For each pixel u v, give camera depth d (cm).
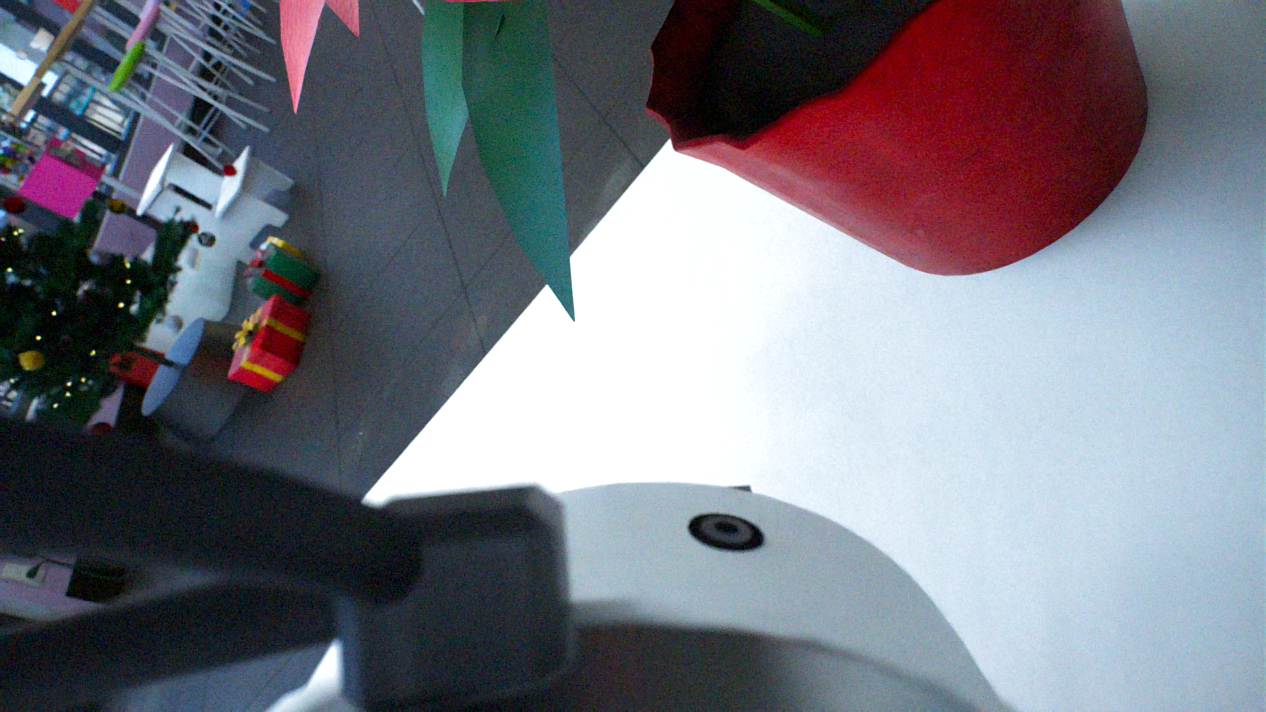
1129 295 27.9
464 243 267.5
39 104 616.5
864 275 36.0
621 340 46.4
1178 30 31.2
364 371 278.0
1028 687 24.9
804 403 35.2
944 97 24.7
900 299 34.1
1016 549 26.8
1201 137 28.8
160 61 551.7
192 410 351.5
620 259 50.1
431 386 239.1
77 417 311.2
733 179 45.7
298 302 355.9
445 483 52.9
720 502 10.0
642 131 218.4
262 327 326.3
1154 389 26.1
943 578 27.9
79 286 335.7
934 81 24.2
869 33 26.1
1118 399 26.7
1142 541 24.6
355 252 338.5
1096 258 29.2
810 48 27.8
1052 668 24.7
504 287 234.7
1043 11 24.6
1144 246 28.3
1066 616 25.1
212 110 577.2
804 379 35.8
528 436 48.7
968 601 27.1
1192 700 22.4
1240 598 22.6
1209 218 27.4
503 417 51.5
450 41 23.8
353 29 17.0
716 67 32.4
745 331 39.6
